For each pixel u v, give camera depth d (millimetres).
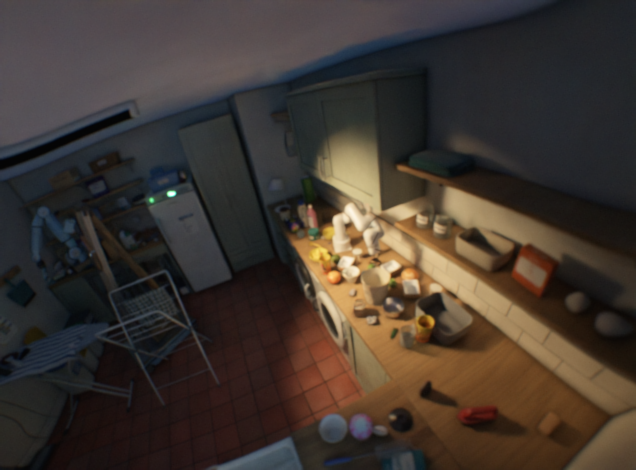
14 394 1658
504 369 930
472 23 629
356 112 1129
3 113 411
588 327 579
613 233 461
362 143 1187
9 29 209
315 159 1834
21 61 261
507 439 713
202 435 1713
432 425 835
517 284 788
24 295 2005
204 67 715
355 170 1350
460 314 1169
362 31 663
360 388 1854
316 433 906
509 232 912
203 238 2943
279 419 1757
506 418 771
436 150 1035
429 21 592
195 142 2555
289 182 2993
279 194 3014
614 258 573
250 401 1917
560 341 789
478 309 1199
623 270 562
